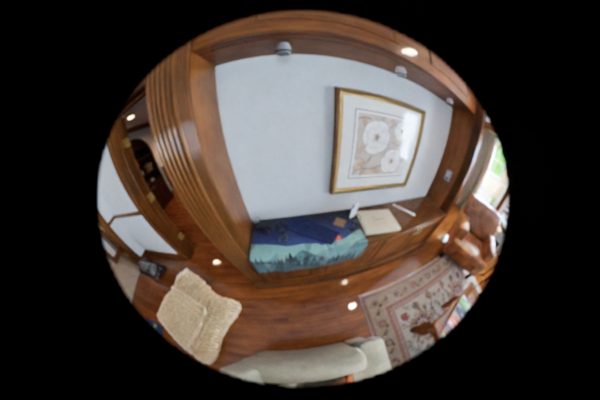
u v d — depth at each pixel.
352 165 0.846
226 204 0.625
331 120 0.663
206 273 1.261
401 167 0.911
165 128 0.251
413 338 0.470
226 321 0.734
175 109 0.223
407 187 1.105
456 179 0.784
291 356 0.426
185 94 0.244
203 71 0.275
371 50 0.260
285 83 0.498
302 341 0.712
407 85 0.496
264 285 1.104
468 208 1.032
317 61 0.425
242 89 0.478
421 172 1.010
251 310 0.970
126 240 0.827
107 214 0.523
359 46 0.251
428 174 1.043
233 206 0.715
